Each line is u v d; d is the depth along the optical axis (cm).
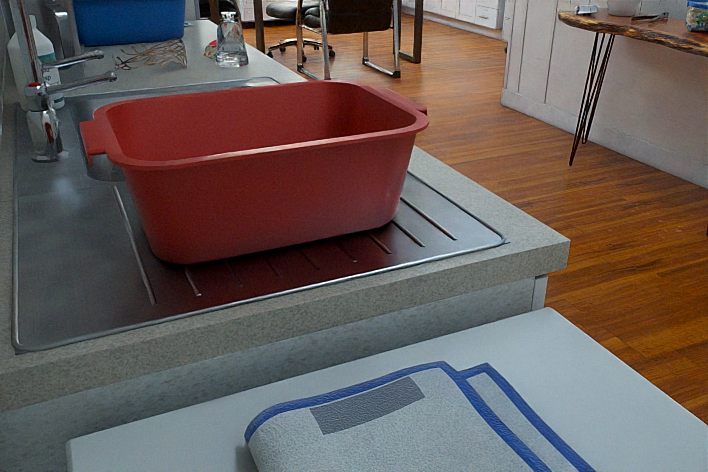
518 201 314.1
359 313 68.5
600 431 57.7
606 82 376.0
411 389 57.5
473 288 73.8
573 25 328.6
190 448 55.8
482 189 90.8
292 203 71.1
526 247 75.4
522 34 433.0
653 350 209.3
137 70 155.2
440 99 478.2
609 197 318.4
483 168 353.3
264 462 51.2
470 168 353.3
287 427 52.7
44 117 97.2
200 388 64.0
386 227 79.6
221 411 59.9
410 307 71.1
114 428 58.0
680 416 59.4
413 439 52.9
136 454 55.2
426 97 483.2
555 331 71.1
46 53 119.6
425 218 81.8
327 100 91.5
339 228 75.6
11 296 66.0
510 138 398.6
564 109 411.1
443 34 716.3
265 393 62.1
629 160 364.3
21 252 73.9
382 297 68.9
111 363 59.0
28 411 57.6
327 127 92.5
